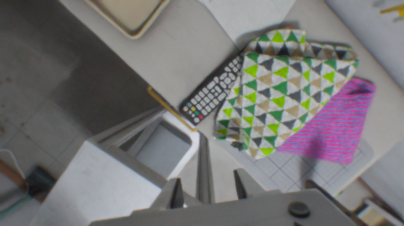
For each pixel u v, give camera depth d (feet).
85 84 4.255
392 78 1.388
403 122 1.423
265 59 1.124
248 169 1.452
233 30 1.307
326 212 0.193
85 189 1.359
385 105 1.403
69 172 1.340
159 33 1.314
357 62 1.193
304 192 0.229
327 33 1.327
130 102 4.324
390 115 1.414
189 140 3.860
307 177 1.466
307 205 0.198
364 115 1.277
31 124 4.368
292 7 1.300
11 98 4.280
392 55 1.238
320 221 0.182
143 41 1.320
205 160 2.508
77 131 4.403
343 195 4.707
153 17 1.222
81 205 1.376
